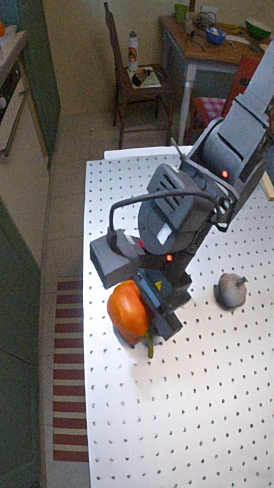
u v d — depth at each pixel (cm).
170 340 38.6
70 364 112.5
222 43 121.8
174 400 34.2
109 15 102.3
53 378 108.9
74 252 141.2
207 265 44.7
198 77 191.6
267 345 37.3
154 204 24.1
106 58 171.4
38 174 130.1
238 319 39.8
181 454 30.3
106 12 109.8
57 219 152.2
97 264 23.5
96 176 55.1
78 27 147.5
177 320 32.9
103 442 31.4
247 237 47.5
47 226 149.8
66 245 143.4
